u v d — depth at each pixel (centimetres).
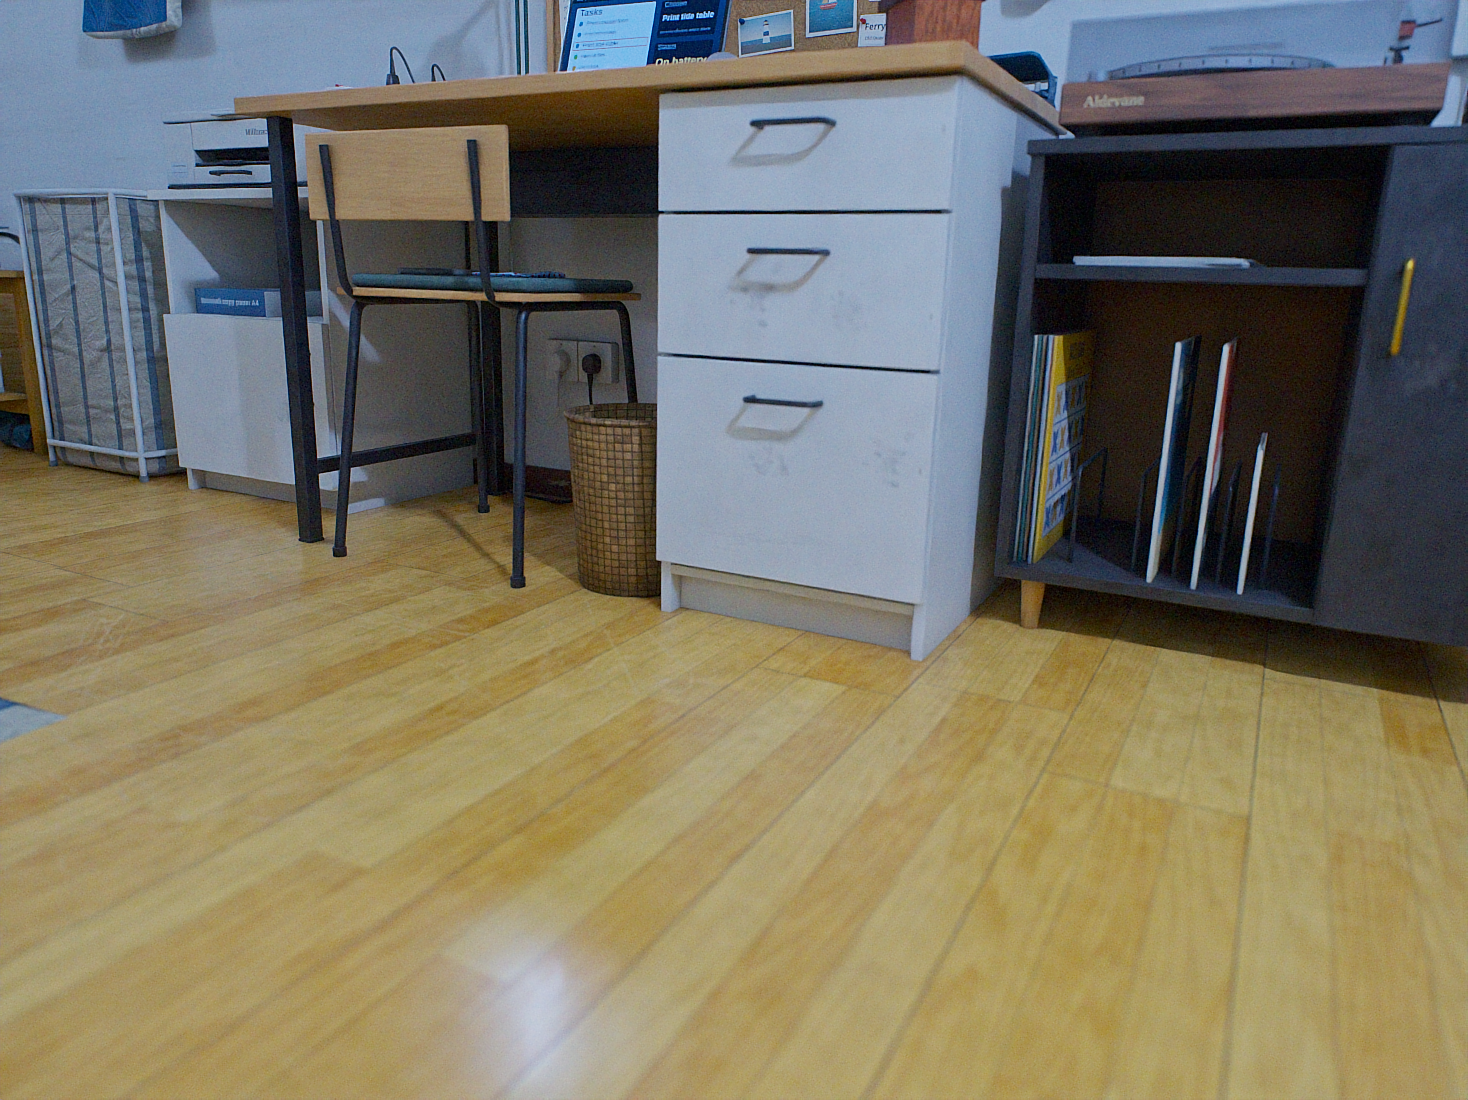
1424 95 113.3
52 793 96.7
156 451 234.5
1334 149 120.6
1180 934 80.2
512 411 233.2
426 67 224.8
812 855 89.8
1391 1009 72.4
